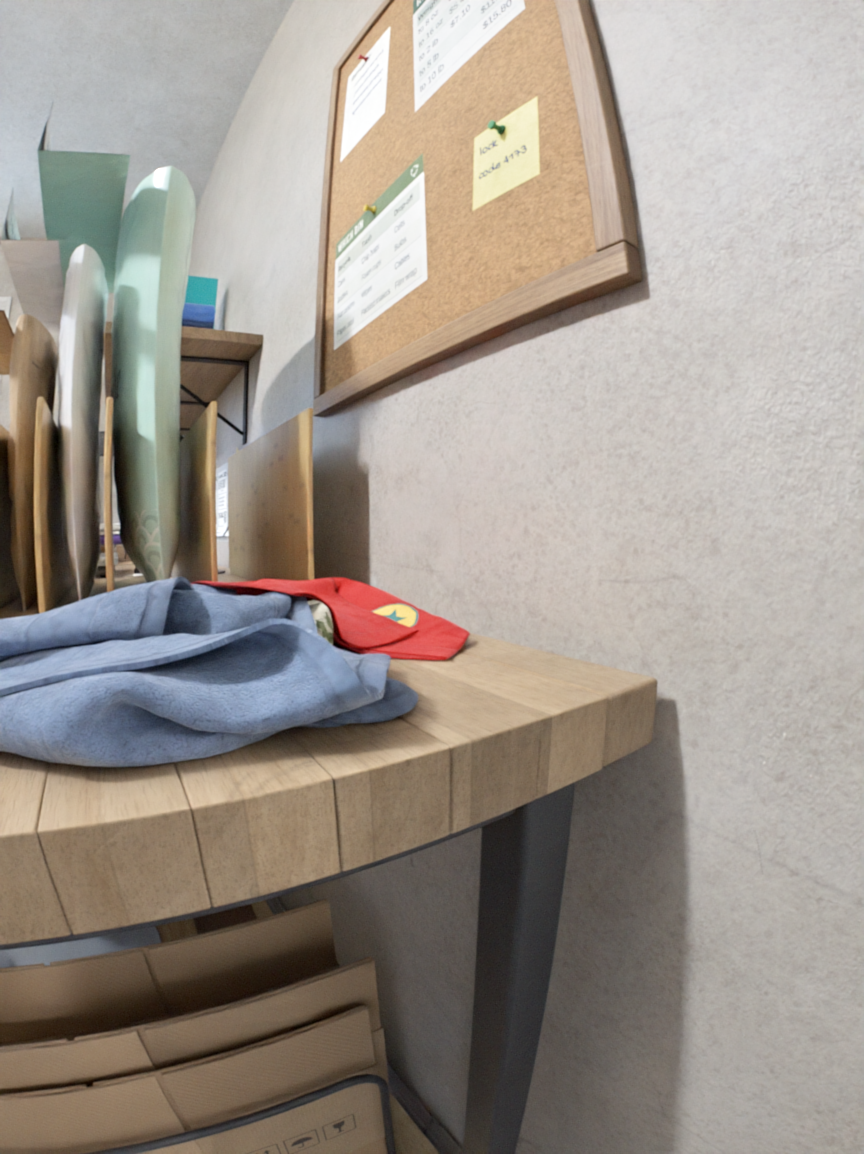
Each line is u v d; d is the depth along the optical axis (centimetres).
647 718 25.2
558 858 26.3
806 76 14.5
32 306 48.1
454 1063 47.1
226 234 121.6
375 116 48.0
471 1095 29.7
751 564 22.4
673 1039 24.2
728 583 23.5
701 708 24.9
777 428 20.6
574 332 30.4
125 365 45.5
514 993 25.9
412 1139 45.5
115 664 16.0
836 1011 16.1
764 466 21.4
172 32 87.2
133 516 46.0
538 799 24.8
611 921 29.6
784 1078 17.3
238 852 13.9
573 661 29.5
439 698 23.4
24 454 41.7
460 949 44.9
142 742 15.1
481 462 39.0
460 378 40.4
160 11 78.3
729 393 22.5
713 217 21.2
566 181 27.8
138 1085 25.8
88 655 19.0
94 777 14.1
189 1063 28.9
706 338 23.1
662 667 27.0
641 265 25.5
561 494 32.6
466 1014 44.5
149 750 14.9
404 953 55.2
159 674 16.9
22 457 41.4
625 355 27.4
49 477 42.2
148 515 44.1
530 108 29.0
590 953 30.9
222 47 97.5
